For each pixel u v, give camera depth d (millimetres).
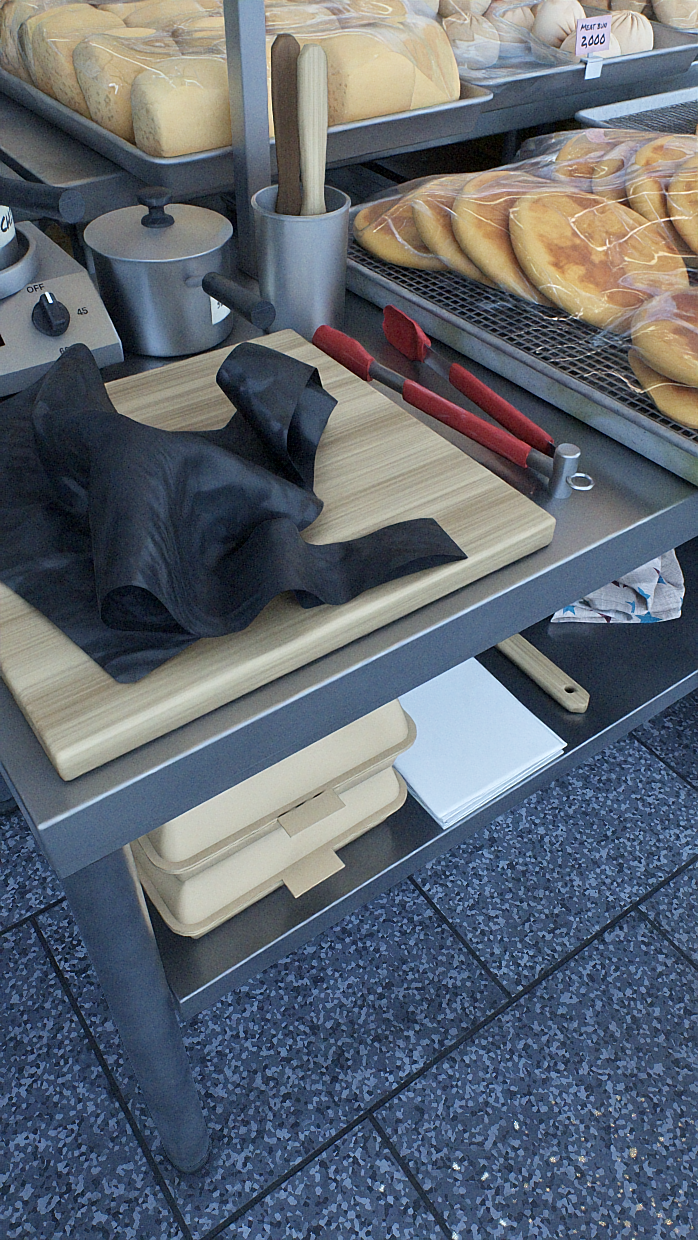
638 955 1044
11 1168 876
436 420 682
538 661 873
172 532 444
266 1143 896
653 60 1131
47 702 445
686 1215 859
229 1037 969
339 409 649
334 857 678
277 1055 956
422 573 521
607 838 1156
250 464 503
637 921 1075
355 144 900
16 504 556
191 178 818
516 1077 945
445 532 547
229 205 2166
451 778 767
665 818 1180
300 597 497
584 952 1046
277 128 688
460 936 1057
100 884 493
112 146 857
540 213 727
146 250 686
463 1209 859
